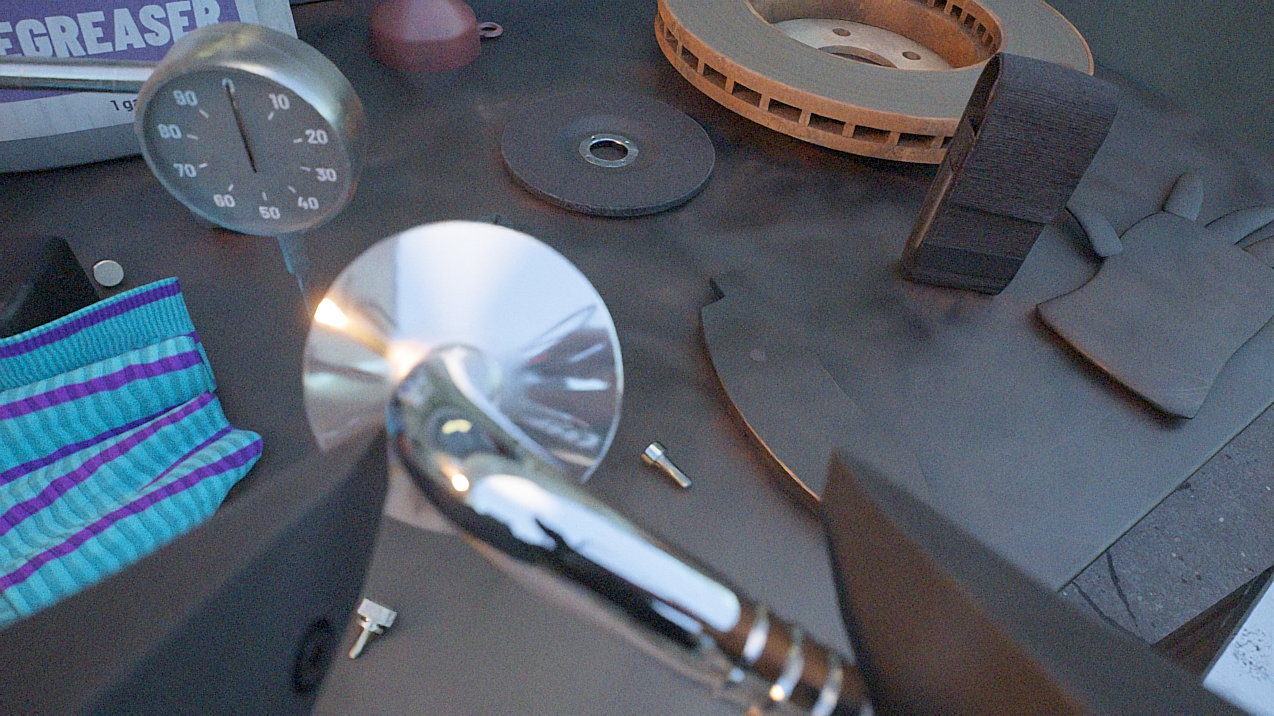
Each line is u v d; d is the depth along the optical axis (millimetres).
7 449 254
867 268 401
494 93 486
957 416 336
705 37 458
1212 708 57
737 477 303
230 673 65
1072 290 405
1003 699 65
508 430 84
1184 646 316
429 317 113
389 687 237
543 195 405
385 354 114
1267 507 1431
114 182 391
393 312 114
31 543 245
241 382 312
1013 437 331
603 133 456
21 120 364
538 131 442
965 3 548
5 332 253
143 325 291
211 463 264
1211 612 326
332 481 82
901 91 435
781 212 428
